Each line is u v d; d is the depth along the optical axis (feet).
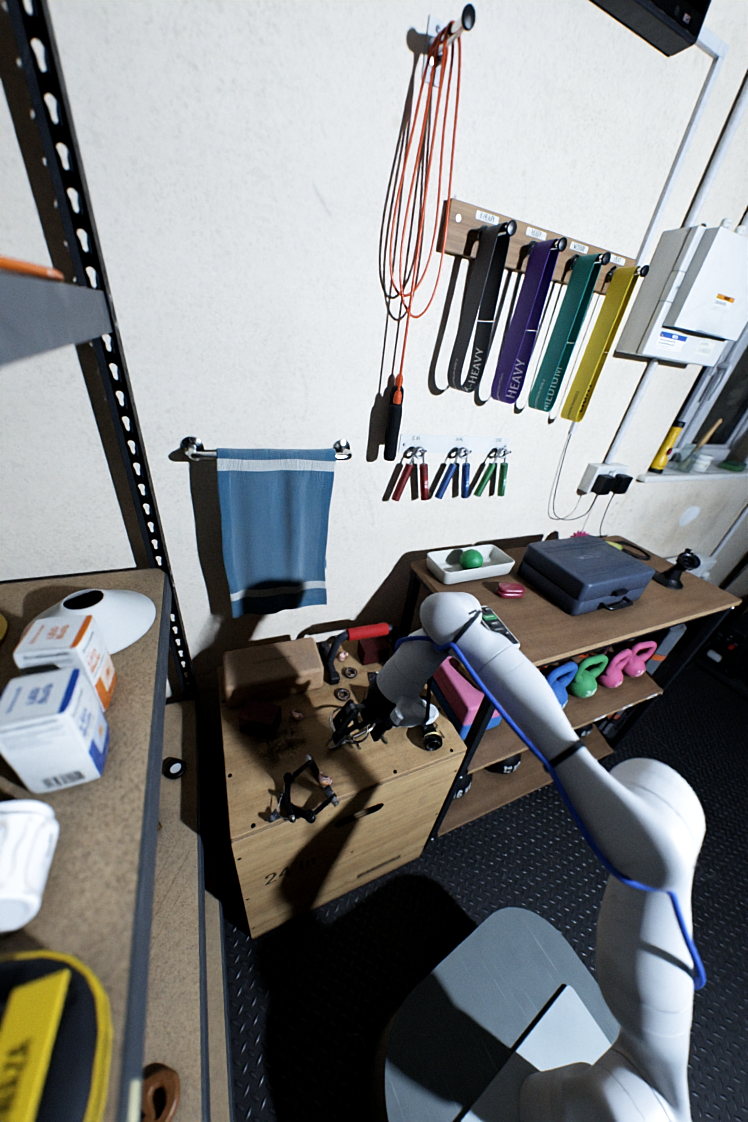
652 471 4.319
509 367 2.562
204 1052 1.659
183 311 1.905
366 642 3.295
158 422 2.122
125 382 1.849
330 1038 2.753
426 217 2.097
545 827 4.178
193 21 1.451
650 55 2.100
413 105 1.827
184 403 2.122
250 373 2.170
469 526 3.580
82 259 1.572
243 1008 2.822
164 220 1.707
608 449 3.770
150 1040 1.668
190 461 2.299
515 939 2.621
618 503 4.354
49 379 1.844
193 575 2.720
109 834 1.188
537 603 3.005
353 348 2.317
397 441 2.570
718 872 4.007
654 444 4.021
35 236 1.584
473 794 4.071
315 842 2.556
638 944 1.325
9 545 2.160
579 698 3.859
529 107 2.012
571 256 2.486
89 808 1.242
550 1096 1.785
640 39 2.042
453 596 1.738
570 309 2.540
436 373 2.617
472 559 3.133
